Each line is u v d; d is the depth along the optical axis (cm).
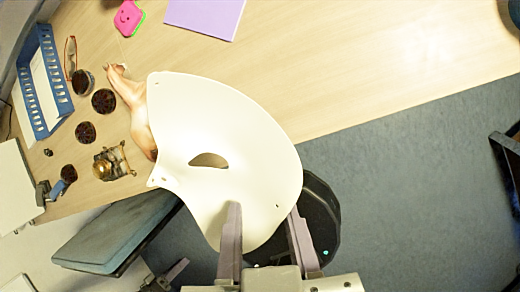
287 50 42.4
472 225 107.3
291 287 11.2
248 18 42.4
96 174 55.9
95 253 53.0
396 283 133.2
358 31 37.6
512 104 82.6
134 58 52.4
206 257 173.0
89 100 61.4
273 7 40.5
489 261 108.2
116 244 53.7
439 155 104.4
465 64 33.0
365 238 130.2
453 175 104.5
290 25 40.7
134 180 64.6
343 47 39.3
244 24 43.0
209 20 43.6
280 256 118.1
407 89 38.1
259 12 41.5
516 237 97.5
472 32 30.6
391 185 116.8
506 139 78.3
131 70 53.7
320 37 39.9
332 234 107.2
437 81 35.8
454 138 99.4
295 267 12.3
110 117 60.4
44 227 120.5
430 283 125.9
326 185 118.2
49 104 68.0
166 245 183.4
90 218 155.1
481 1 27.7
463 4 29.5
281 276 11.8
